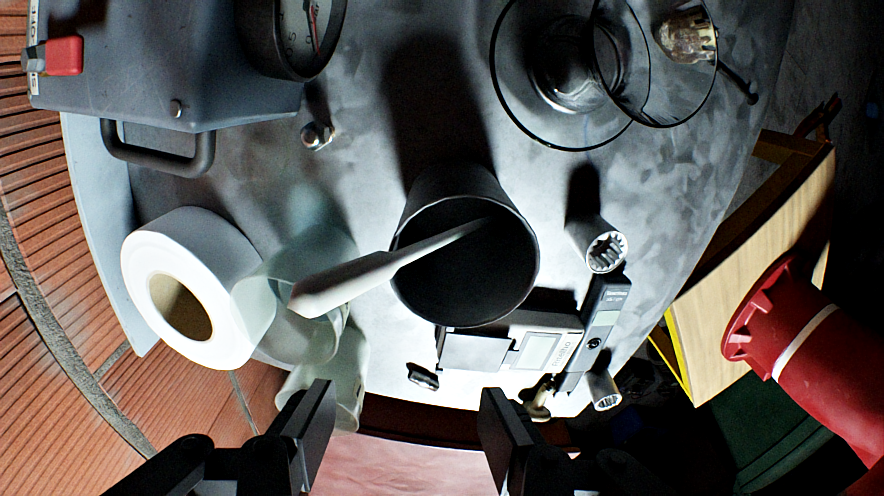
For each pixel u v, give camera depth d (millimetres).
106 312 207
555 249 212
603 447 1820
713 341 286
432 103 168
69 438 135
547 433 376
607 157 176
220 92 87
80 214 148
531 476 53
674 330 305
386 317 251
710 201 183
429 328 255
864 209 850
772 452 515
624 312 241
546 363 231
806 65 602
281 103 135
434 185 130
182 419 351
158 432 288
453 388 297
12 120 76
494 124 172
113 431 201
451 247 211
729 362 312
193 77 72
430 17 143
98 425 180
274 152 185
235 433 550
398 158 186
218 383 472
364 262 98
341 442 341
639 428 1587
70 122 115
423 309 139
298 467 61
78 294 169
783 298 209
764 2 96
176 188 199
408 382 295
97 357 192
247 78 99
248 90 103
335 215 207
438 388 280
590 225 173
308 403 79
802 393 154
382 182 194
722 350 288
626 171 180
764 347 223
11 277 95
